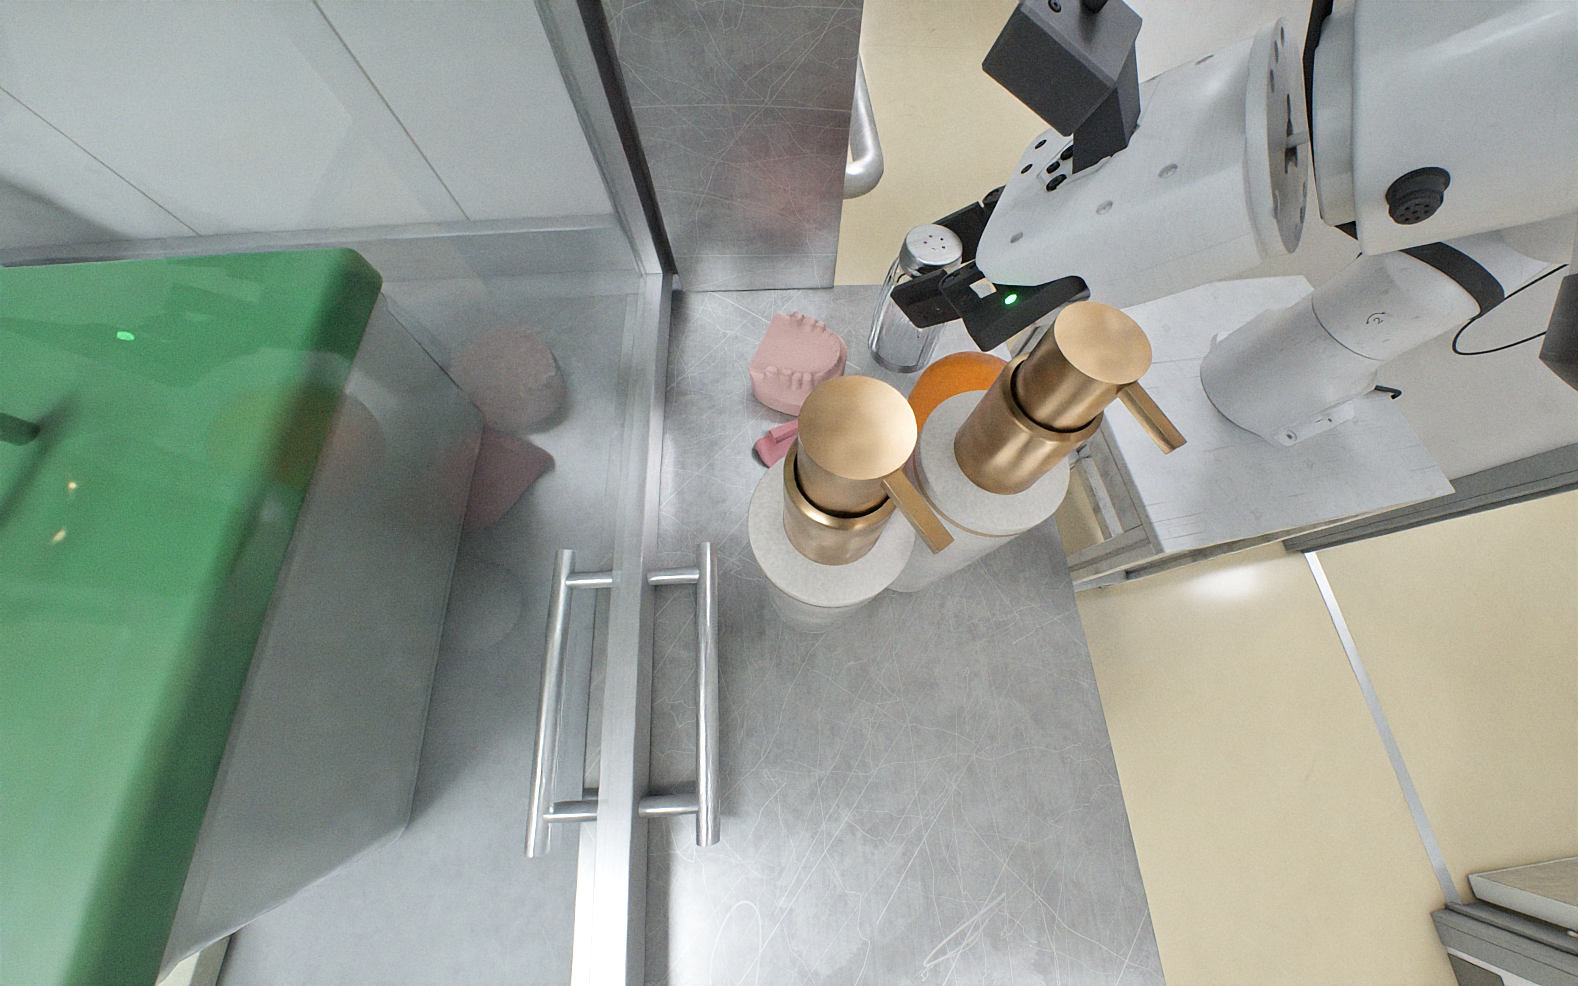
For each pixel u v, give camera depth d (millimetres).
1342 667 1201
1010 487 147
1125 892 231
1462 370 929
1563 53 85
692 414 326
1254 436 571
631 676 234
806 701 261
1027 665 273
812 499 107
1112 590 1258
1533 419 831
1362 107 108
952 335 362
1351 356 455
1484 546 1358
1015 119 2063
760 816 239
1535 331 821
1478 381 906
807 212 307
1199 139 141
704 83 231
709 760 229
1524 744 1138
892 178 1855
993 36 2350
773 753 250
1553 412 805
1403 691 1182
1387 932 974
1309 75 126
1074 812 244
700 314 359
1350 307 435
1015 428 122
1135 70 157
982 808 244
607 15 201
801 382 308
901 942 220
